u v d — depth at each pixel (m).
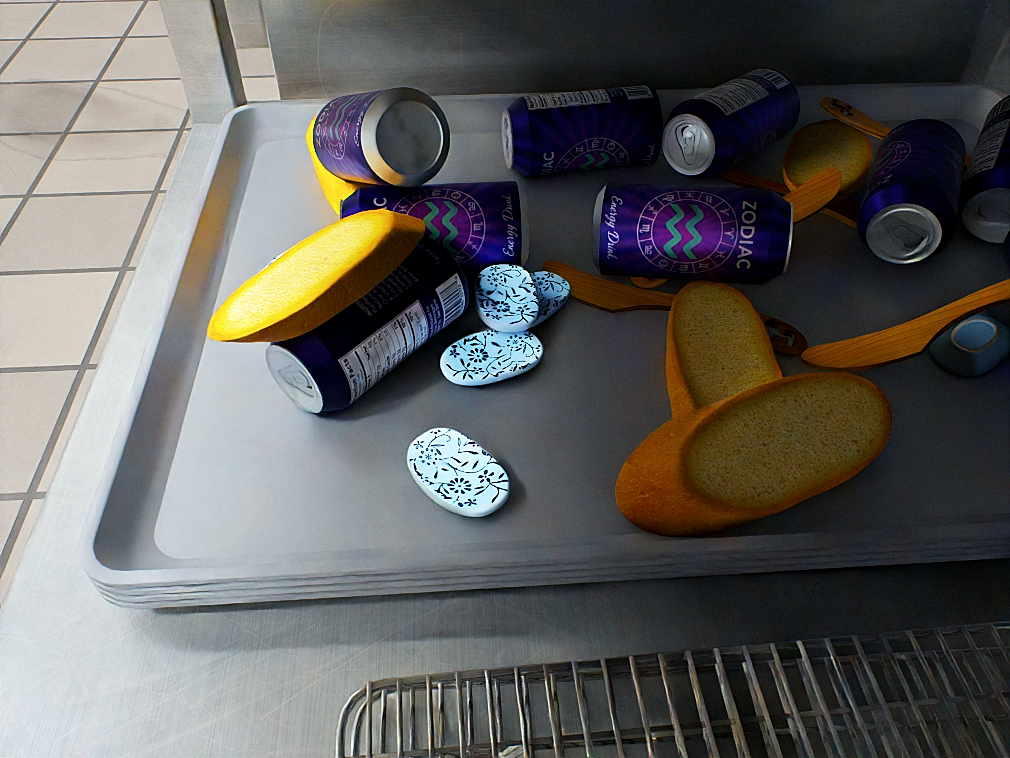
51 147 1.133
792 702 0.343
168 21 0.691
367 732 0.334
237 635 0.402
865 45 0.822
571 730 0.370
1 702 0.379
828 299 0.547
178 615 0.410
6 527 0.696
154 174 1.085
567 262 0.574
